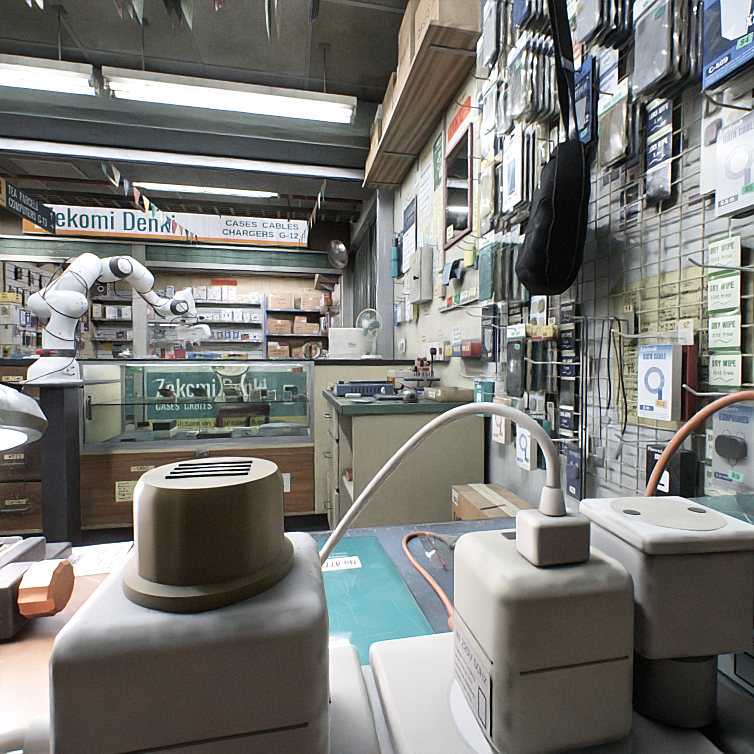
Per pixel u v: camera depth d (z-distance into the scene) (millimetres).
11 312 4724
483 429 1557
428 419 1515
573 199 840
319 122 2639
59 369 1810
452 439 1535
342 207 4786
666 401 737
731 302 687
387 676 141
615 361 966
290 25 2209
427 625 224
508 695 107
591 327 1045
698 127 767
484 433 1627
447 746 115
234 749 87
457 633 132
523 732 107
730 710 127
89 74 2090
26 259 4592
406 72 1823
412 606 241
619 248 955
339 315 6238
